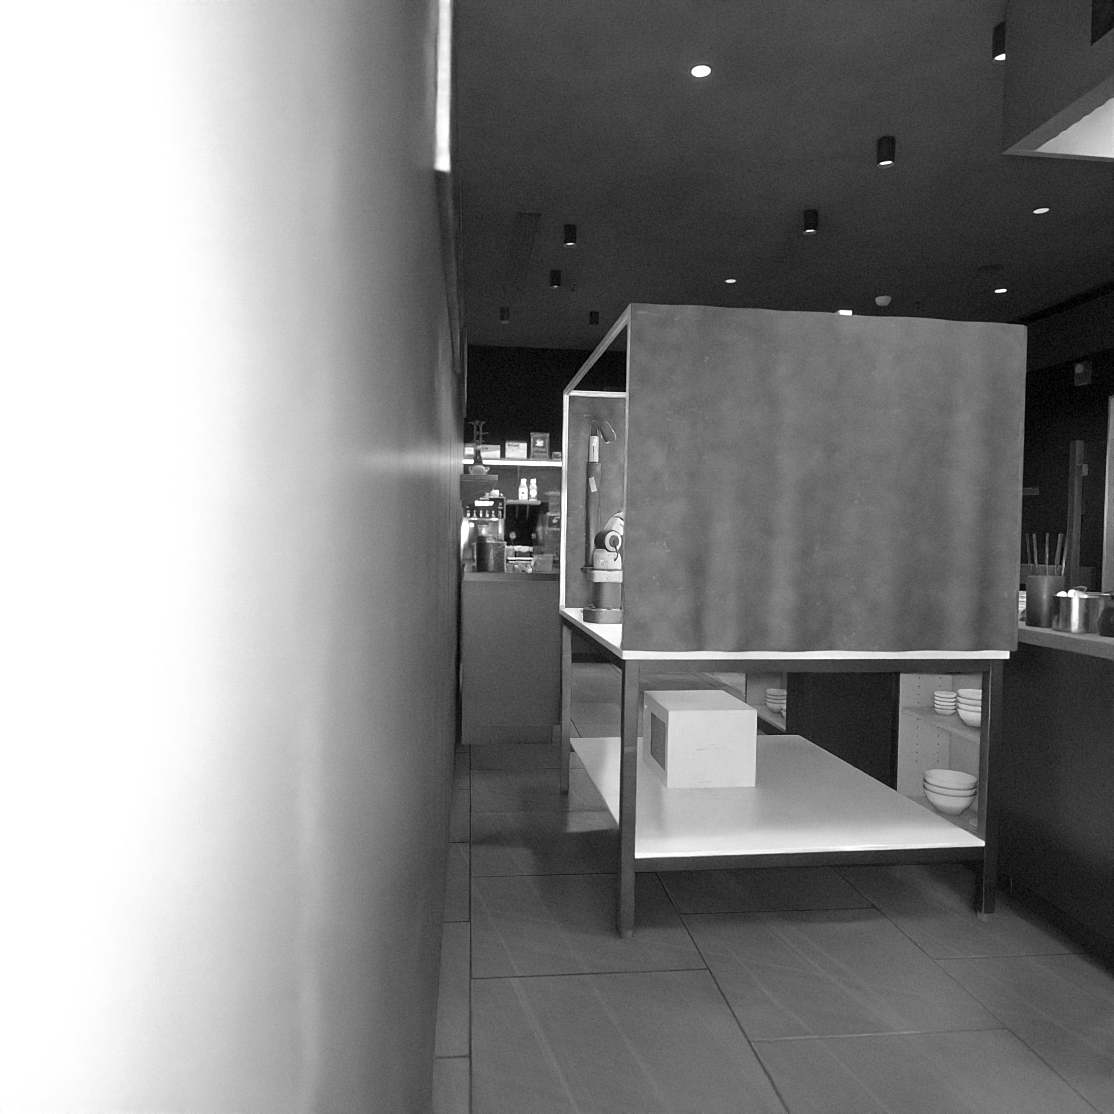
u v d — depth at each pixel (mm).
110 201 132
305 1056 305
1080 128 2481
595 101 3312
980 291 5704
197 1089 181
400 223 656
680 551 2173
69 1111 122
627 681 2205
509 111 3402
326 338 331
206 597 183
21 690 107
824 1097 1603
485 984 1987
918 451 2256
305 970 303
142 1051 150
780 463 2214
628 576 2182
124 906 141
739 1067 1692
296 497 275
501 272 5477
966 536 2290
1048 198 4159
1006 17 2472
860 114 3376
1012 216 4395
